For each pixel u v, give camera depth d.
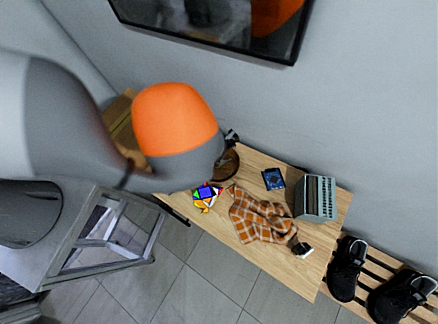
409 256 0.736
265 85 0.409
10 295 1.136
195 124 0.243
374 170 0.444
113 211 1.514
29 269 0.579
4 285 1.249
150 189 0.249
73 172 0.202
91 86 0.919
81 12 0.565
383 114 0.319
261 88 0.423
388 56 0.250
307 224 0.535
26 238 0.583
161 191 0.261
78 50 0.808
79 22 0.621
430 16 0.202
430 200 0.426
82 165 0.196
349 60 0.279
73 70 0.825
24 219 0.560
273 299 1.110
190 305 1.165
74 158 0.188
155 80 0.669
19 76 0.158
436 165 0.345
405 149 0.352
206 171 0.274
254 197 0.592
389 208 0.539
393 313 0.687
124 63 0.691
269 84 0.400
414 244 0.635
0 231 0.527
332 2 0.236
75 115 0.179
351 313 1.029
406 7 0.206
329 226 0.524
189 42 0.426
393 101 0.293
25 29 0.649
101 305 1.248
